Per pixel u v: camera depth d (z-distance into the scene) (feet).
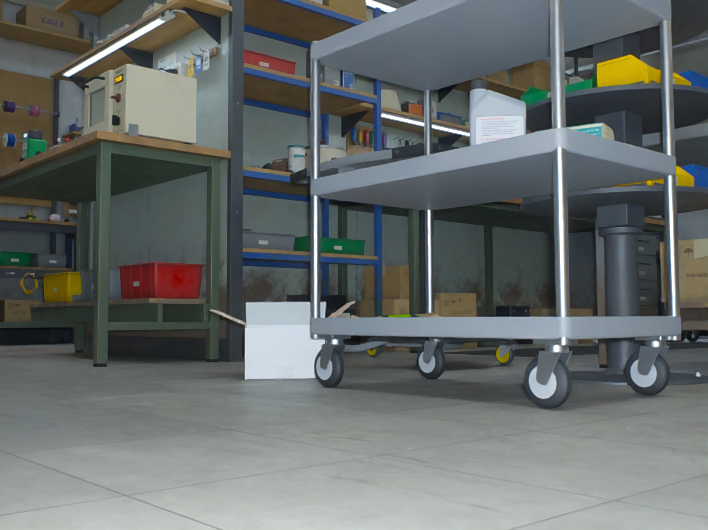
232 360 10.578
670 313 5.765
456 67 6.995
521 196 6.785
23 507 2.424
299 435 3.893
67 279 12.363
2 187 12.307
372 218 15.308
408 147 8.980
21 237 19.184
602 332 5.061
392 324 5.915
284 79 12.191
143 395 5.959
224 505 2.440
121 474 2.933
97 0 13.422
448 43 6.382
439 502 2.469
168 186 12.028
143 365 9.807
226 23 11.001
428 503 2.456
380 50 6.543
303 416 4.647
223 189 10.877
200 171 10.985
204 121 11.326
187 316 10.807
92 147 9.871
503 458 3.237
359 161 9.374
